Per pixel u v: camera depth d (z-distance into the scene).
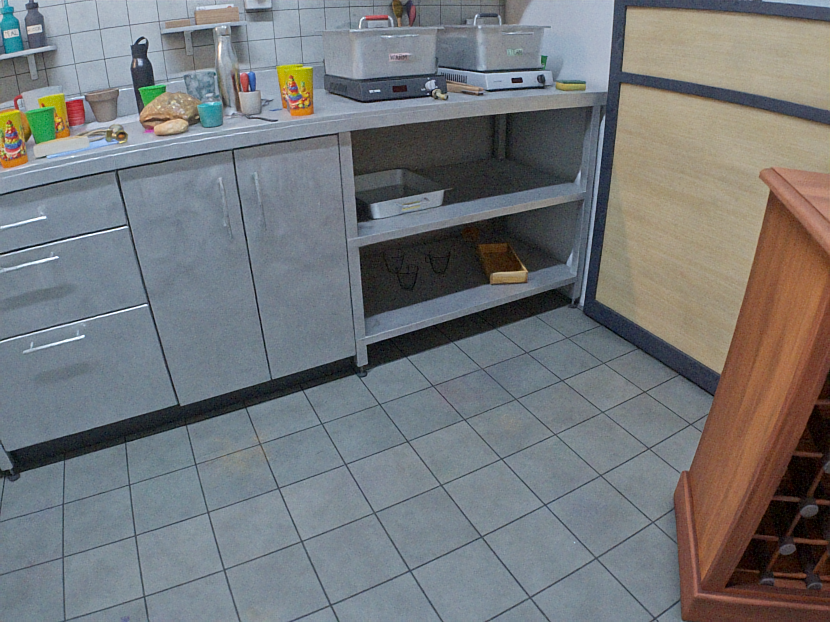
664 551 1.222
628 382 1.831
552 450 1.559
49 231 1.234
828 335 0.710
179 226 1.394
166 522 1.335
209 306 1.526
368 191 2.081
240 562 1.235
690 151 1.607
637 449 1.542
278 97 1.856
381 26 2.018
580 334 2.114
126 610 1.096
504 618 1.099
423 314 1.966
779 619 0.974
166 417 1.676
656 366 1.906
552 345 2.052
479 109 1.660
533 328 2.164
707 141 1.542
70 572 1.172
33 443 1.416
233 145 1.360
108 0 1.566
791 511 1.150
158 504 1.389
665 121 1.661
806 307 0.757
